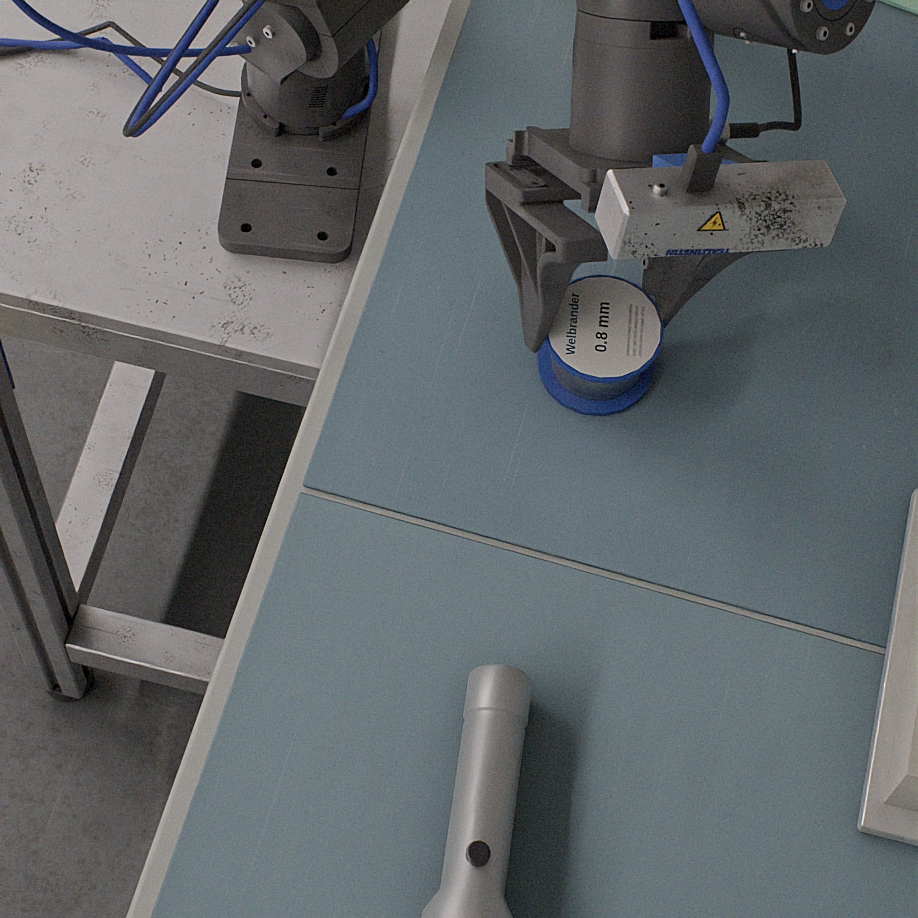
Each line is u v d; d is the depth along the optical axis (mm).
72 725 1680
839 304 973
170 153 1113
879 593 911
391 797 862
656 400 948
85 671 1679
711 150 763
